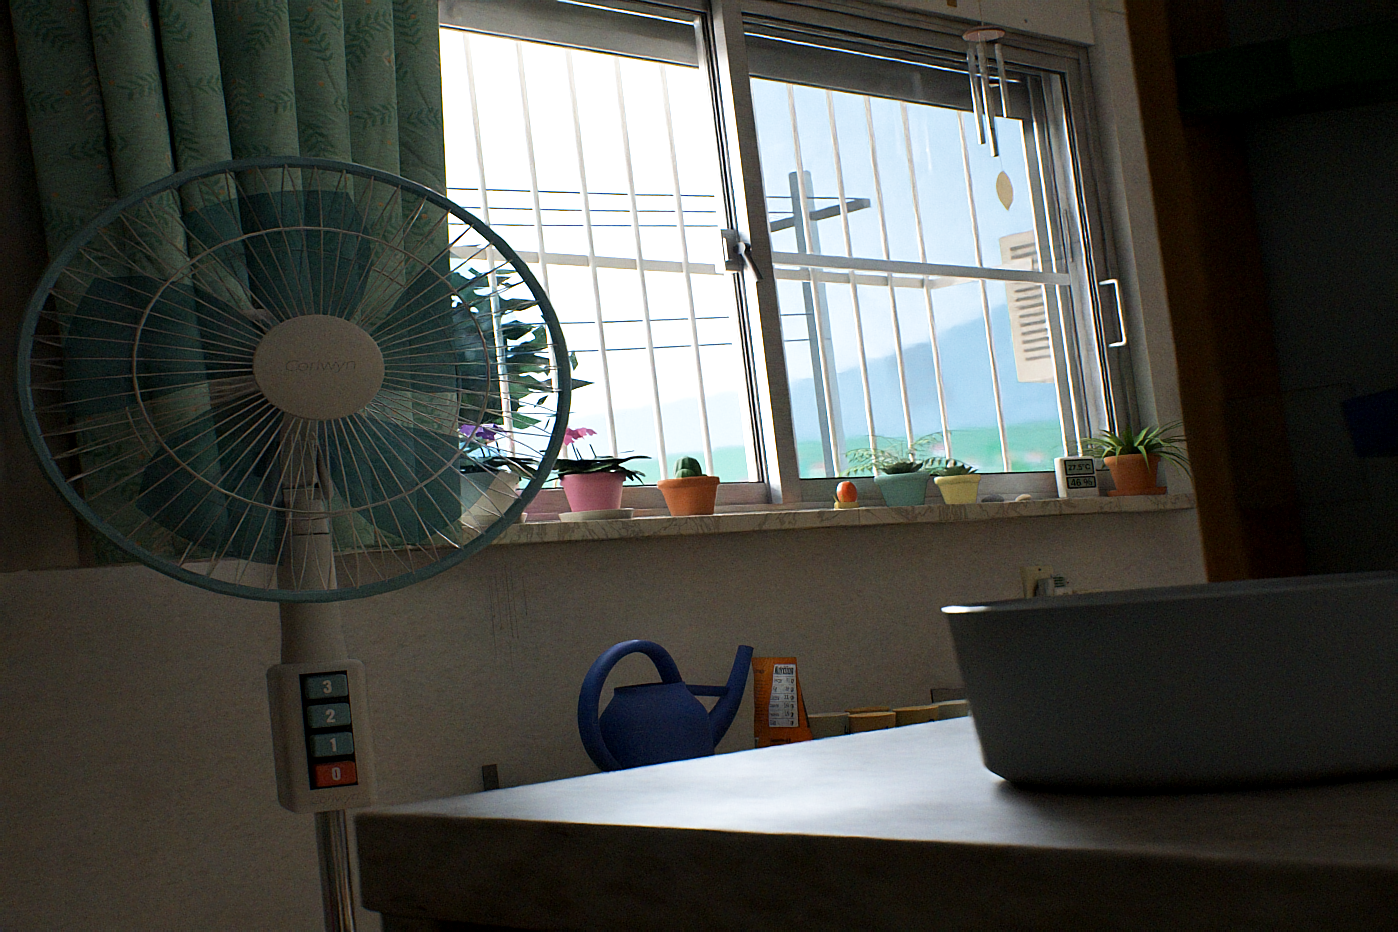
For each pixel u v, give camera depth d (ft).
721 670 9.234
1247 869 0.762
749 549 9.470
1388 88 1.559
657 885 1.007
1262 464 1.661
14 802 6.940
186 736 7.407
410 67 6.920
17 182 6.481
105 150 6.166
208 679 7.501
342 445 6.416
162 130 6.179
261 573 7.718
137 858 7.208
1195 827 0.855
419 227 6.859
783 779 1.201
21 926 6.891
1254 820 0.862
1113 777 0.986
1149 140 1.678
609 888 1.034
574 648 8.681
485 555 8.439
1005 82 10.969
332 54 6.632
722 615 9.290
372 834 1.190
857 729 8.569
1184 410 1.659
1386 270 1.632
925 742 1.381
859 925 0.908
